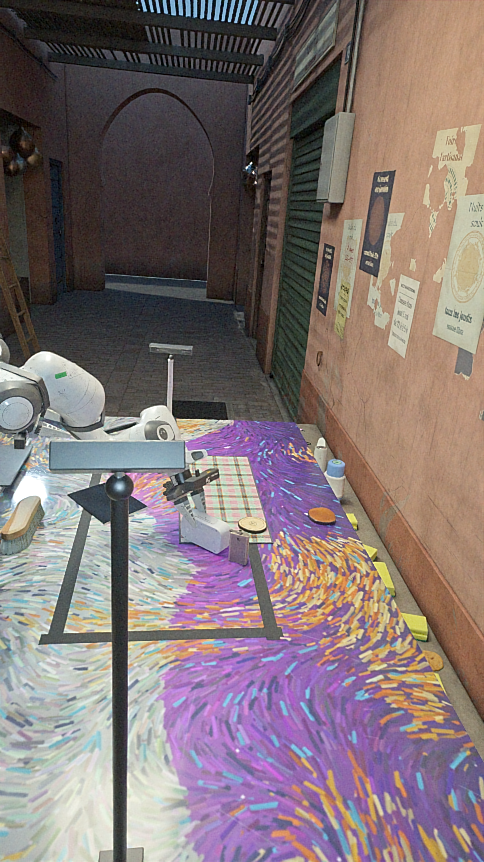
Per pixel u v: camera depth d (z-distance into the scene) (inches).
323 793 34.95
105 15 240.59
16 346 254.03
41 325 297.45
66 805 33.12
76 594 50.31
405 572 82.90
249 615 49.43
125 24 263.85
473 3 70.91
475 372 66.09
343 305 123.24
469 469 66.56
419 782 36.15
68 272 398.61
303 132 191.03
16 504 63.86
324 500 70.33
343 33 133.55
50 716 38.53
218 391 215.52
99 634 45.94
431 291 78.96
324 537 62.28
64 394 45.55
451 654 68.34
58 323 305.33
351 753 37.65
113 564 22.34
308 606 51.17
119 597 22.87
